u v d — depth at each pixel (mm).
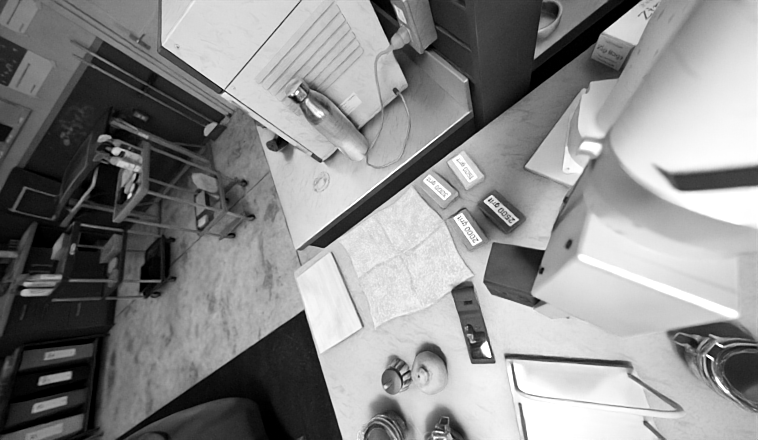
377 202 726
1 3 1794
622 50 433
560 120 476
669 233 98
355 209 701
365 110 667
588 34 545
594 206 127
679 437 321
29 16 1891
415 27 456
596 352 379
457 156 553
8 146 2425
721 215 83
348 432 528
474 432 424
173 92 2683
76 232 2252
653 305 115
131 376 2638
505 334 440
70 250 2144
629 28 427
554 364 385
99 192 3153
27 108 2276
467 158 541
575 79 497
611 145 109
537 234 457
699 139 76
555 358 399
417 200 589
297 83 474
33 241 3269
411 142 627
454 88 551
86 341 3180
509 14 369
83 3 1964
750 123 65
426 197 587
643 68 261
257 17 413
